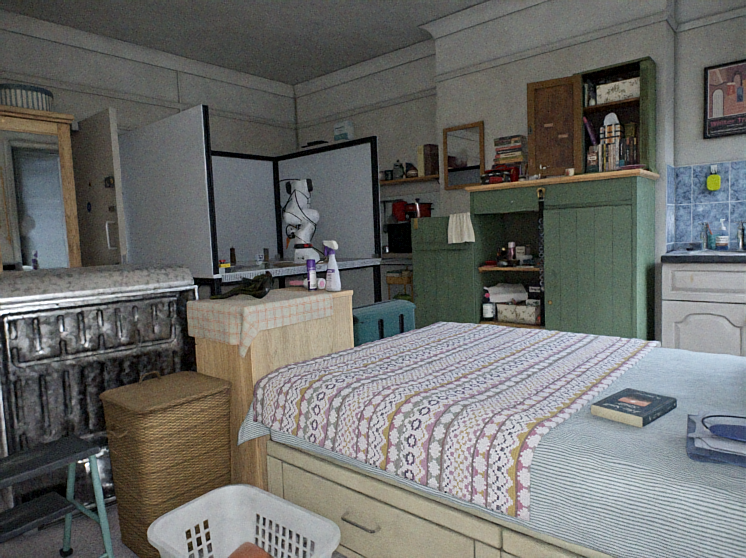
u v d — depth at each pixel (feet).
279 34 13.453
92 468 5.037
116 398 5.559
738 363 5.584
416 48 14.654
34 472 4.586
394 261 15.003
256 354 6.203
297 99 18.386
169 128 10.081
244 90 16.787
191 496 5.614
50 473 6.189
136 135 11.079
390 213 15.999
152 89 14.388
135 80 14.014
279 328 6.474
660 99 10.103
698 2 10.329
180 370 7.175
